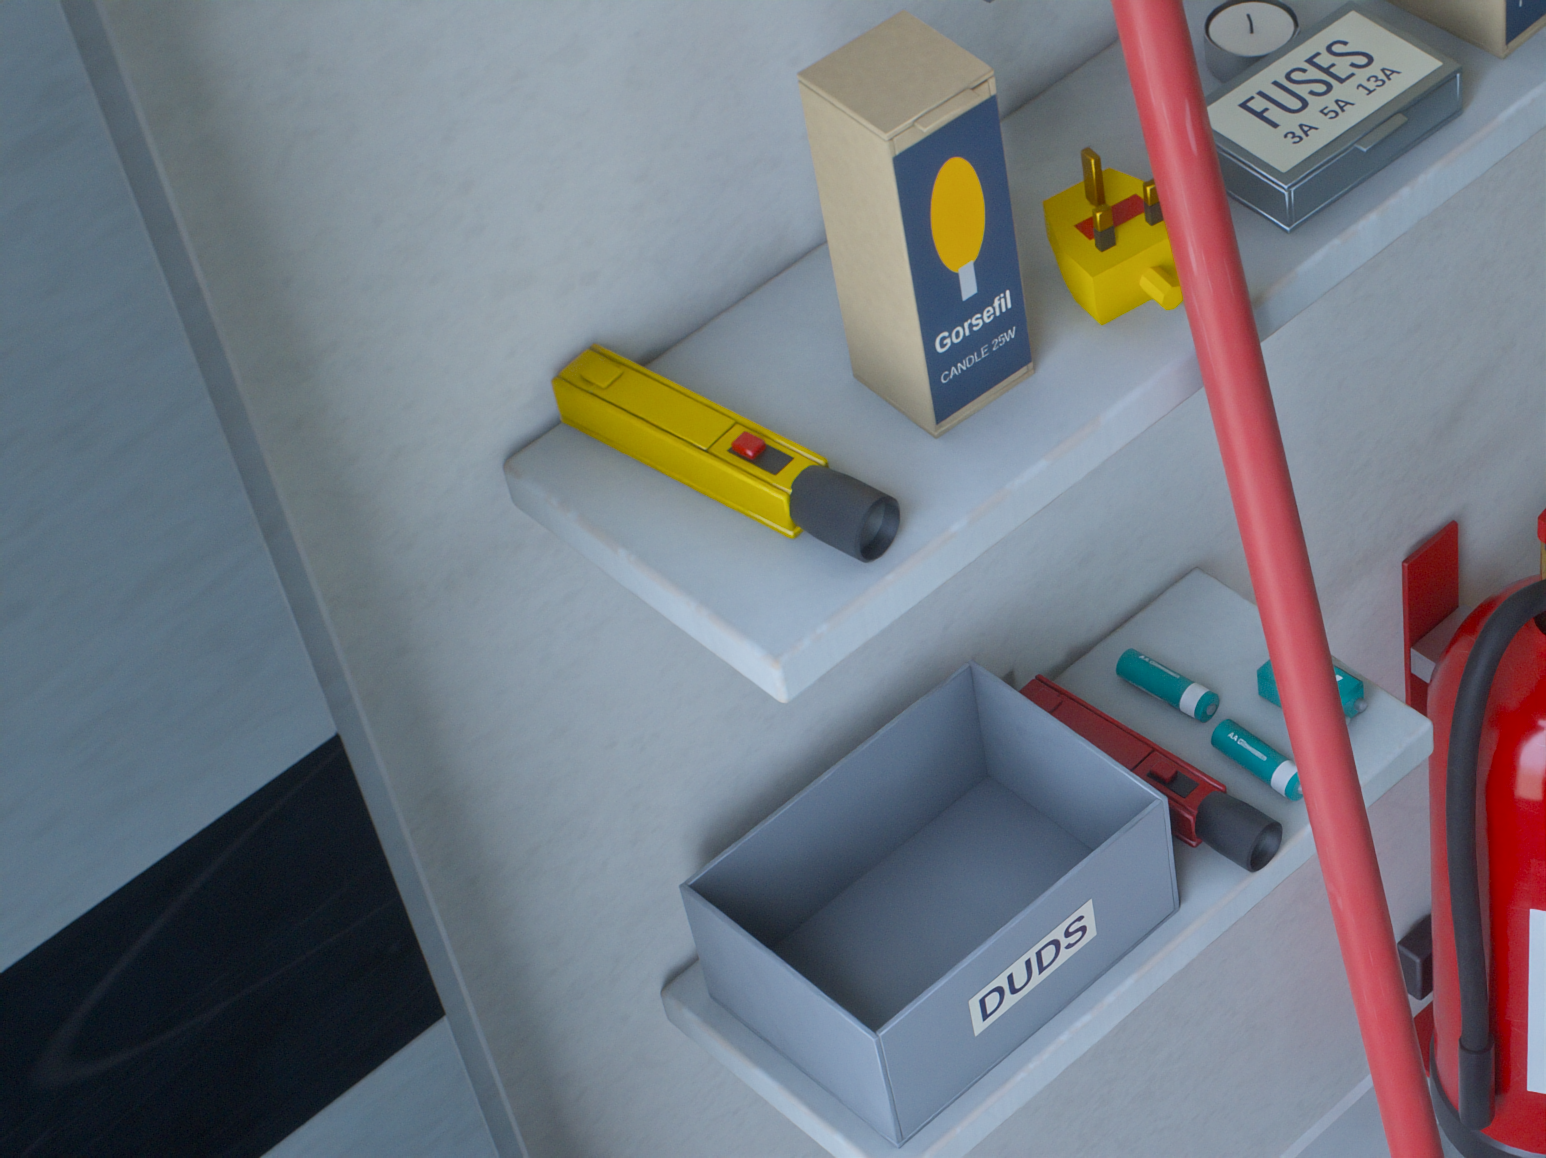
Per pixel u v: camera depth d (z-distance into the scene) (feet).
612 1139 5.068
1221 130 4.349
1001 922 4.968
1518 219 5.627
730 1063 4.893
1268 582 4.398
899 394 4.138
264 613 3.317
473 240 3.948
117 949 3.403
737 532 4.052
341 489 3.996
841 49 3.882
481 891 4.555
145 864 3.372
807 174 4.308
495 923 4.611
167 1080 3.554
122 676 3.224
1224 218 4.055
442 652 4.263
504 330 4.058
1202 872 5.024
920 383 4.078
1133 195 4.258
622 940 4.838
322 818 3.525
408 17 3.712
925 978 4.911
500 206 3.952
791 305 4.291
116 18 3.439
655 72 4.025
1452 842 5.798
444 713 4.323
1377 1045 4.969
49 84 2.833
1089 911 4.792
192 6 3.499
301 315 3.816
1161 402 4.220
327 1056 3.722
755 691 4.770
